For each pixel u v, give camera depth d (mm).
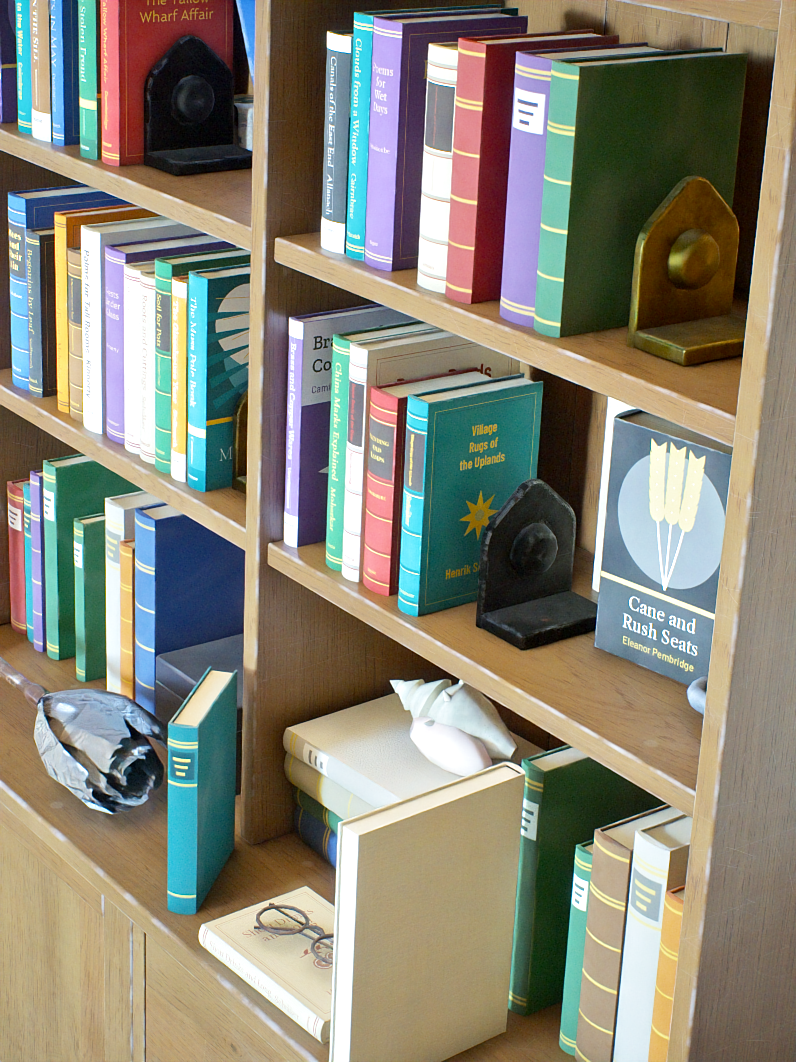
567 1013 1735
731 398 1448
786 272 1348
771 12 1317
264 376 1862
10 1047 2332
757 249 1351
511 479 1799
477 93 1587
